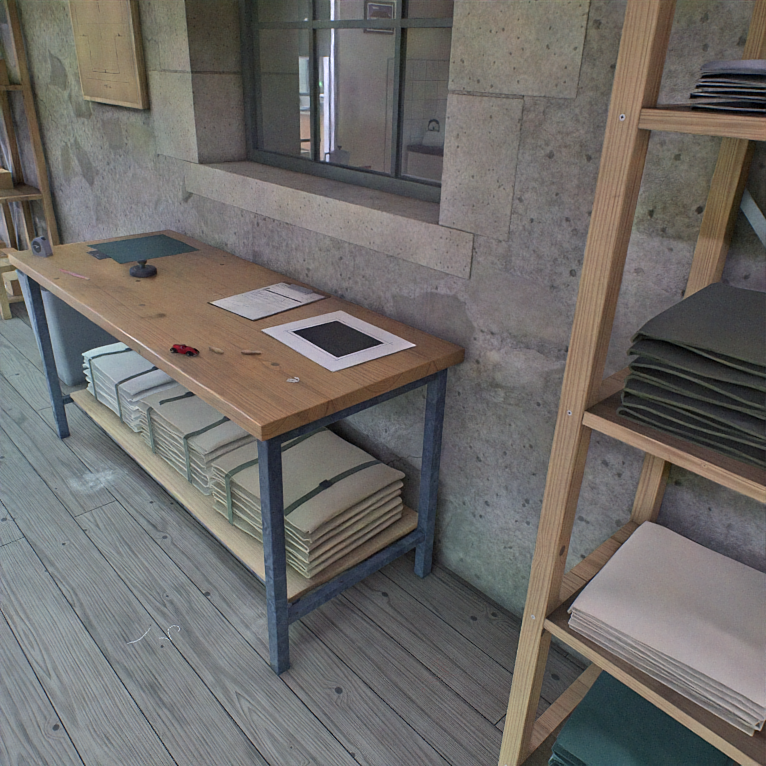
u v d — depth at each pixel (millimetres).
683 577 1268
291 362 1679
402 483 2010
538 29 1417
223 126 2639
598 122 1380
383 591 2067
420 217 1864
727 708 1052
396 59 2035
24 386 3240
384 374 1632
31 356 3556
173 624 1923
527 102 1487
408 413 2100
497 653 1864
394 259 1949
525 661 1312
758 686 1045
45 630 1889
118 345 2776
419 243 1849
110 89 2936
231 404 1469
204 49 2483
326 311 2023
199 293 2138
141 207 3126
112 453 2727
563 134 1445
